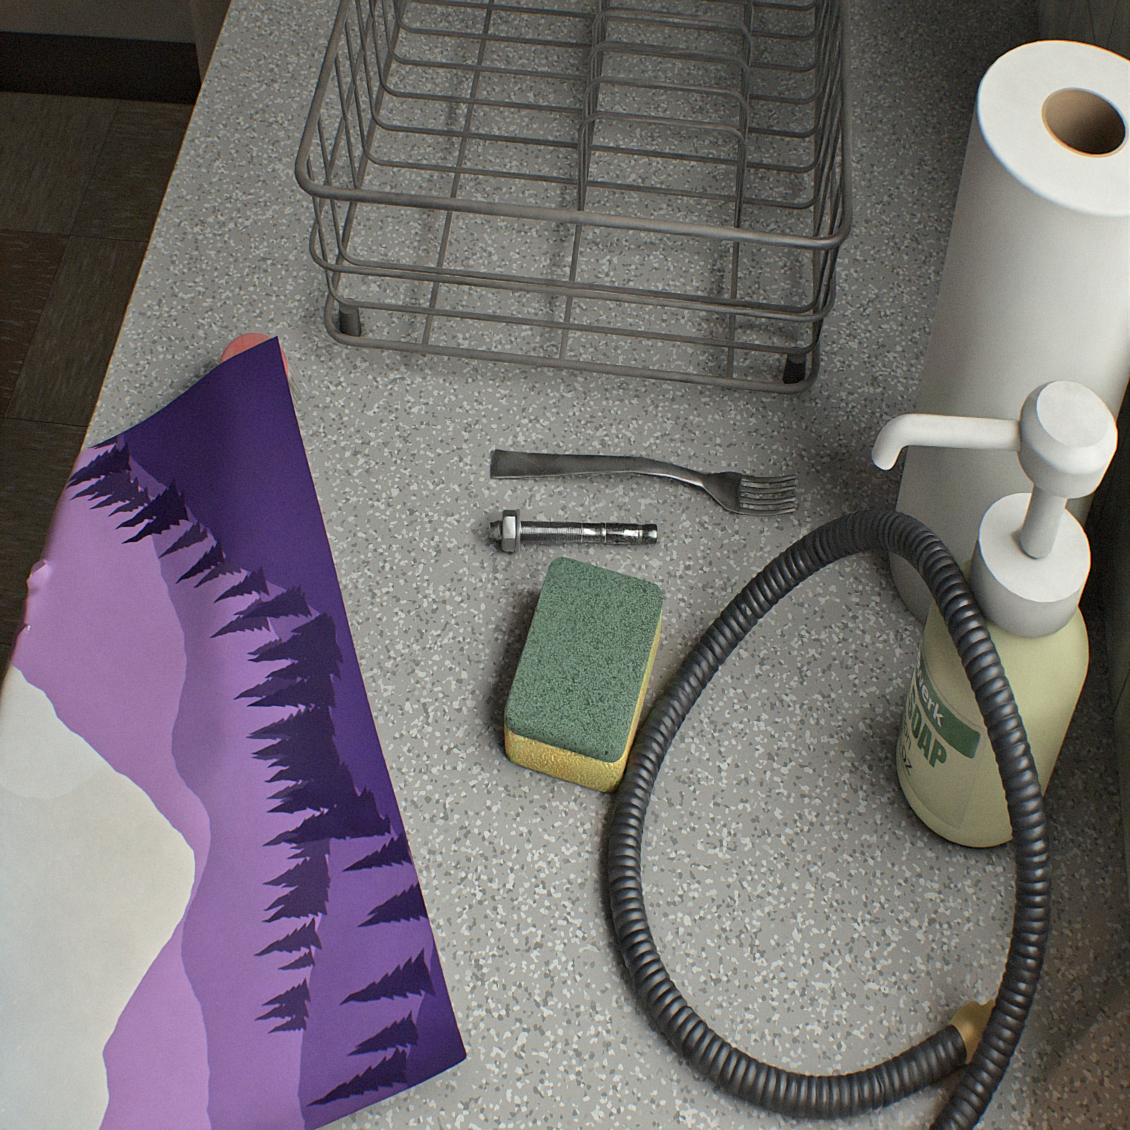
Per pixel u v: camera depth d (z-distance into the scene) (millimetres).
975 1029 772
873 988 809
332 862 842
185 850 841
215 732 865
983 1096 747
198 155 1129
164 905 827
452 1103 775
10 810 853
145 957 811
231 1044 788
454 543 953
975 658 748
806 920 829
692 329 1046
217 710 871
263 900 829
